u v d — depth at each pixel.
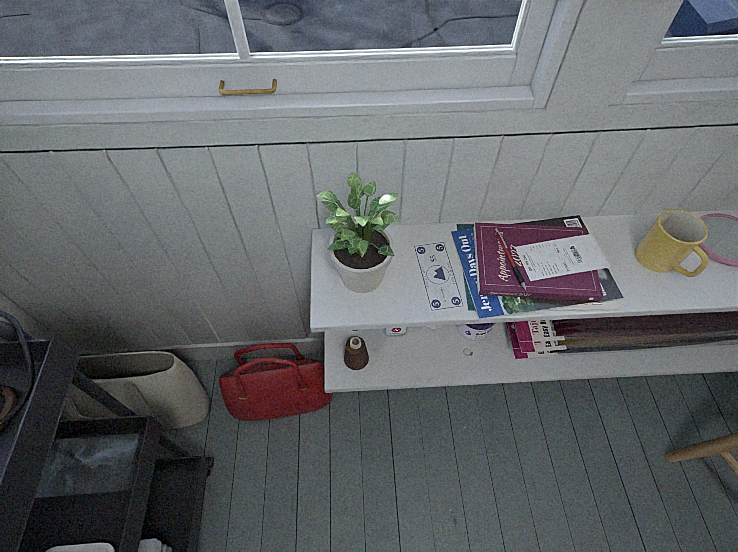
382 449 1.292
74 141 0.759
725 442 1.103
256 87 0.740
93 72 0.706
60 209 0.878
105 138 0.757
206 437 1.309
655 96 0.757
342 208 0.740
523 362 1.144
